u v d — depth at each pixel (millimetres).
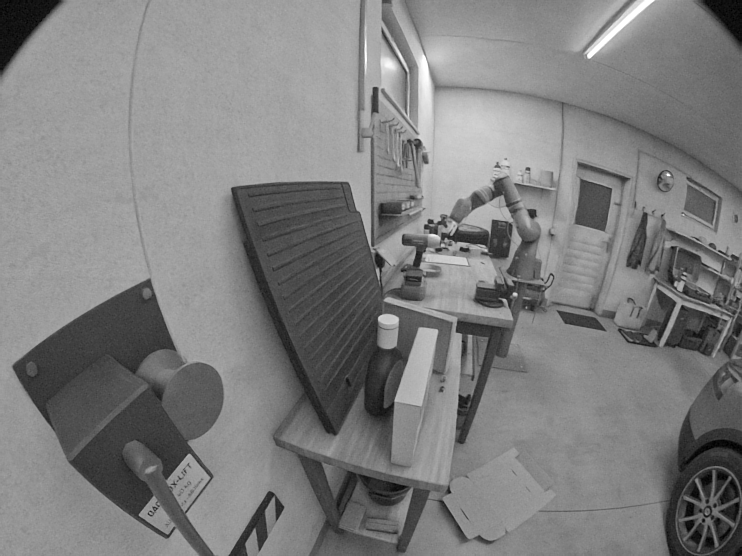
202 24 140
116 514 162
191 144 236
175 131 205
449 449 501
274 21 242
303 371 456
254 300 442
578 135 1999
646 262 2346
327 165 590
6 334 64
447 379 698
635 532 679
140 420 144
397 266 1459
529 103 2016
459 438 1421
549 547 797
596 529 796
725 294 1807
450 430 545
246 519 437
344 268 630
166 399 192
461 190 2807
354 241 695
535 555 781
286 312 425
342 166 668
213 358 360
